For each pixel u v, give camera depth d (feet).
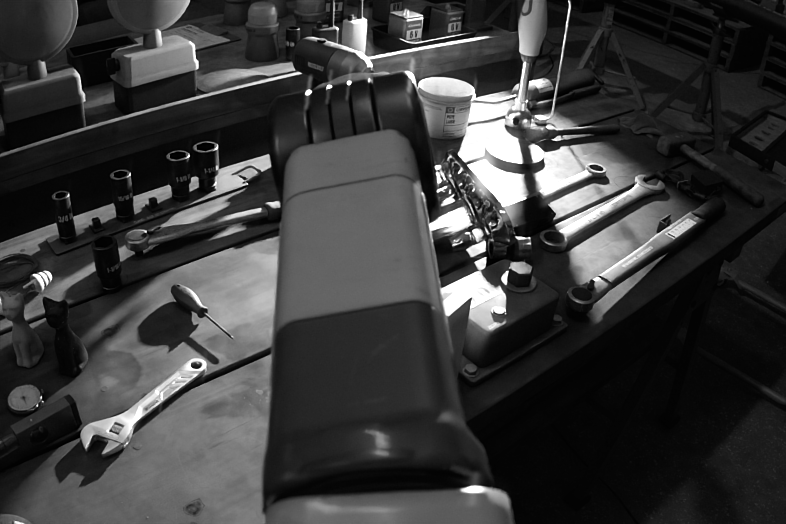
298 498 0.759
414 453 0.801
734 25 15.506
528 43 4.916
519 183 4.604
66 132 4.293
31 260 3.561
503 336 3.085
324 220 1.174
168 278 3.535
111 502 2.409
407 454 0.798
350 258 1.094
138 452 2.622
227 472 2.596
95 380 2.909
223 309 3.375
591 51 12.403
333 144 1.340
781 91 15.396
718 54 10.778
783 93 15.289
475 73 6.206
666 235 4.026
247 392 2.950
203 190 4.193
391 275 1.050
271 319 3.344
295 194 1.247
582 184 4.672
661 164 5.059
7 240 3.695
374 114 1.373
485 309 3.135
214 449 2.681
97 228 3.800
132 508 2.401
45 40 3.933
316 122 1.374
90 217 3.940
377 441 0.806
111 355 3.046
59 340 2.816
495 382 3.107
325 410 0.884
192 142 4.713
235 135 4.920
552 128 5.134
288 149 1.367
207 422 2.791
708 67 10.927
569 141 5.217
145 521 2.363
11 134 4.050
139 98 4.572
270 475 0.830
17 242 3.686
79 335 3.129
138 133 4.344
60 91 4.119
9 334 3.077
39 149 3.919
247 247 3.805
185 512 2.421
